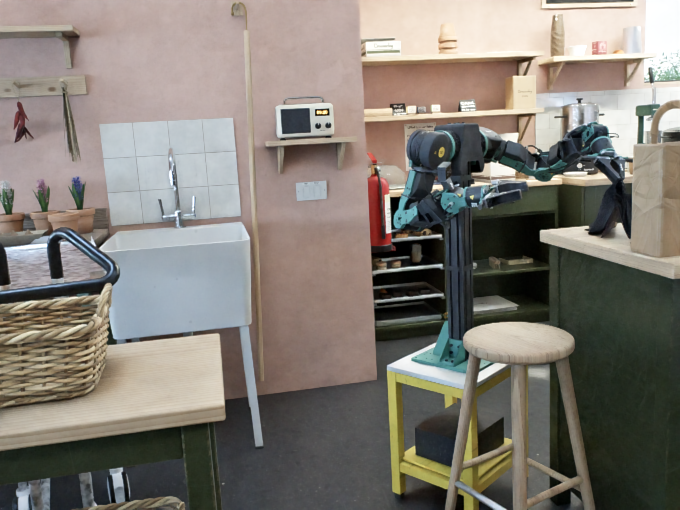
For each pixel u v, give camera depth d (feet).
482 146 6.707
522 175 13.450
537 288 14.028
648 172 4.996
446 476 6.804
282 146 9.438
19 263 6.241
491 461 6.971
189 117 9.519
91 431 3.358
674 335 4.931
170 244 9.368
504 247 14.401
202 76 9.461
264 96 9.683
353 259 10.382
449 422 7.207
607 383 5.854
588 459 6.286
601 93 14.270
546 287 13.639
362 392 10.316
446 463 6.923
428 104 13.561
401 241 13.895
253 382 8.448
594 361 6.027
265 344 10.324
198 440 3.550
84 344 3.618
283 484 7.687
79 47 9.071
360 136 10.074
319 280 10.327
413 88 13.441
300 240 10.157
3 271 4.878
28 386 3.594
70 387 3.651
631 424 5.560
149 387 3.780
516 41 13.717
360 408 9.713
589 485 5.856
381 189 10.776
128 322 7.938
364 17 13.002
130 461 3.526
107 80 9.214
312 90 9.810
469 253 6.839
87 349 3.654
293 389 10.544
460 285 6.783
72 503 7.542
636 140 14.630
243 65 9.550
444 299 12.934
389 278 13.980
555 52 13.455
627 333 5.497
